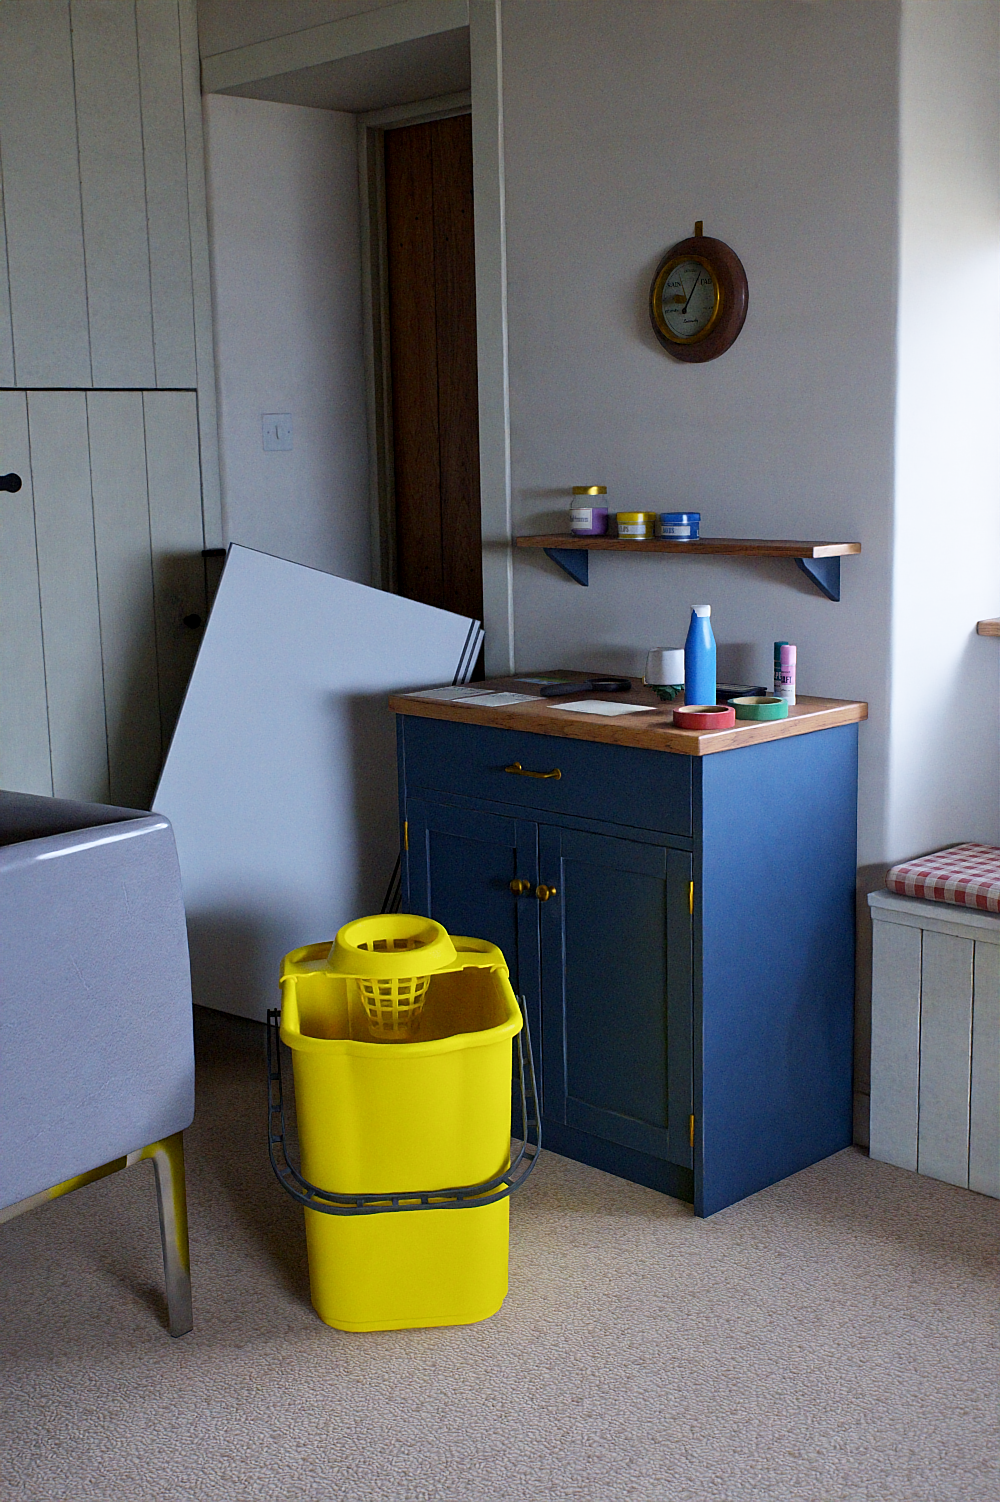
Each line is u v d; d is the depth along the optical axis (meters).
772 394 2.951
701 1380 2.282
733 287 2.951
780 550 2.821
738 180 2.941
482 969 2.735
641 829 2.732
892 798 2.902
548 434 3.327
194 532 4.051
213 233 3.981
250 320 4.069
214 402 4.049
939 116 2.782
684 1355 2.344
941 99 2.780
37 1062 2.154
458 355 4.148
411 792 3.110
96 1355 2.377
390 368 4.314
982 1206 2.773
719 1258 2.617
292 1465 2.112
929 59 2.746
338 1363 2.343
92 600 3.884
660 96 3.033
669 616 3.177
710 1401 2.232
